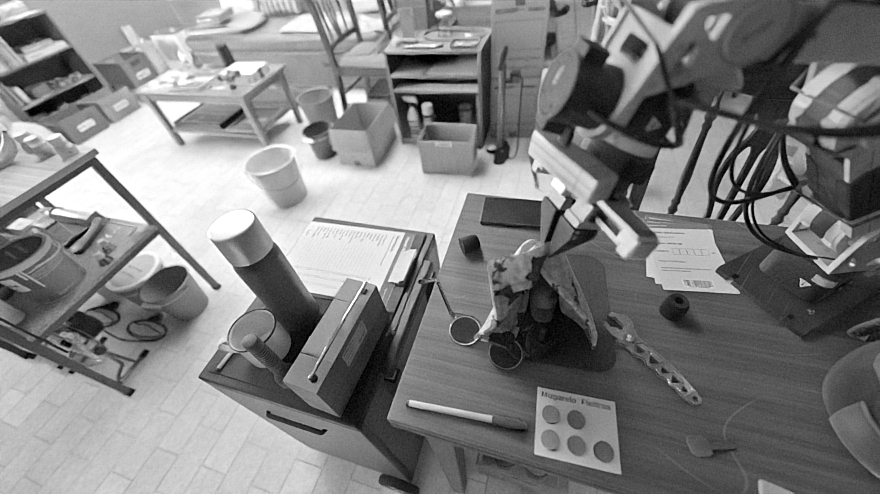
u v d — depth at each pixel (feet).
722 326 1.626
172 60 10.738
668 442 1.344
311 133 7.440
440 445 1.897
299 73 9.765
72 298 3.629
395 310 2.364
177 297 4.644
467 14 8.747
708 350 1.560
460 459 2.289
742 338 1.580
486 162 6.817
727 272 1.772
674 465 1.295
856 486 1.202
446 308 1.848
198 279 5.545
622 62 0.926
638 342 1.589
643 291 1.792
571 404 1.468
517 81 6.436
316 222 3.049
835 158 1.159
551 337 1.598
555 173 1.058
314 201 6.570
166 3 12.488
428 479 3.424
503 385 1.552
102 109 9.643
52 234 4.112
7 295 3.686
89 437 4.051
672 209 2.768
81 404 4.336
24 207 3.194
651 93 0.852
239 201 6.826
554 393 1.504
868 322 1.372
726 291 1.736
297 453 3.703
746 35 0.761
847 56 0.834
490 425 1.450
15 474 3.864
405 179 6.726
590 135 1.007
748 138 2.356
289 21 10.249
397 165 7.071
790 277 1.647
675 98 0.845
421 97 7.756
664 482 1.264
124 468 3.786
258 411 2.586
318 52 9.223
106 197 7.444
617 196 1.104
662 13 0.937
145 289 4.751
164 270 4.924
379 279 2.551
